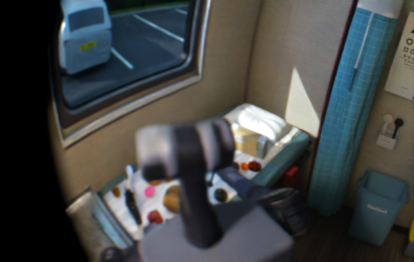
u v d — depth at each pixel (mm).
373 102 1975
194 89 1345
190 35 1201
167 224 289
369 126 2029
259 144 1345
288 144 1611
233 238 349
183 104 1266
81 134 458
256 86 1966
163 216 717
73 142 418
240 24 1628
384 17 1531
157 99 1024
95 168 562
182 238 287
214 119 319
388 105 1967
